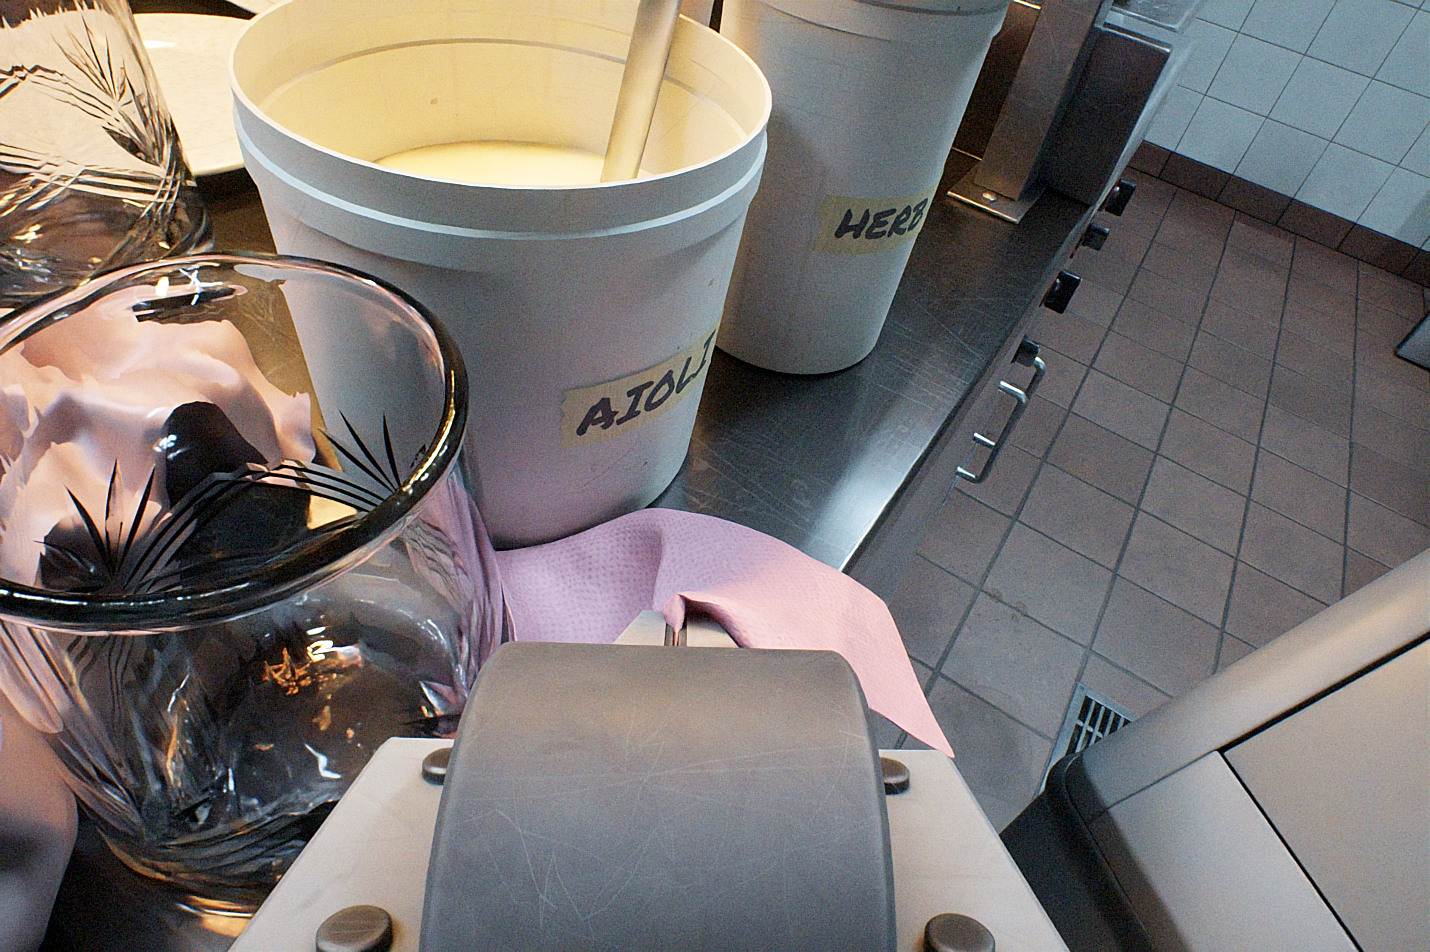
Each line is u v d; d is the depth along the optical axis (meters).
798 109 0.282
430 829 0.086
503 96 0.301
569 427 0.238
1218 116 2.731
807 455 0.330
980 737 1.280
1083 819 0.550
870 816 0.068
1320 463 1.908
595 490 0.266
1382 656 0.473
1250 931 0.461
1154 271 2.439
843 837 0.067
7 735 0.144
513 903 0.063
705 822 0.067
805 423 0.343
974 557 1.540
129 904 0.188
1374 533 1.762
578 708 0.075
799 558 0.268
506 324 0.205
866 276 0.332
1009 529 1.606
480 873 0.064
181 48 0.472
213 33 0.481
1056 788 0.569
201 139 0.408
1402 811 0.441
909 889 0.080
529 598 0.257
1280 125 2.652
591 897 0.064
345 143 0.274
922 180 0.310
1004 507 1.643
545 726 0.073
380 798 0.092
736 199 0.220
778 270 0.326
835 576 0.269
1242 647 1.483
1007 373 1.132
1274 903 0.459
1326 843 0.456
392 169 0.177
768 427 0.338
